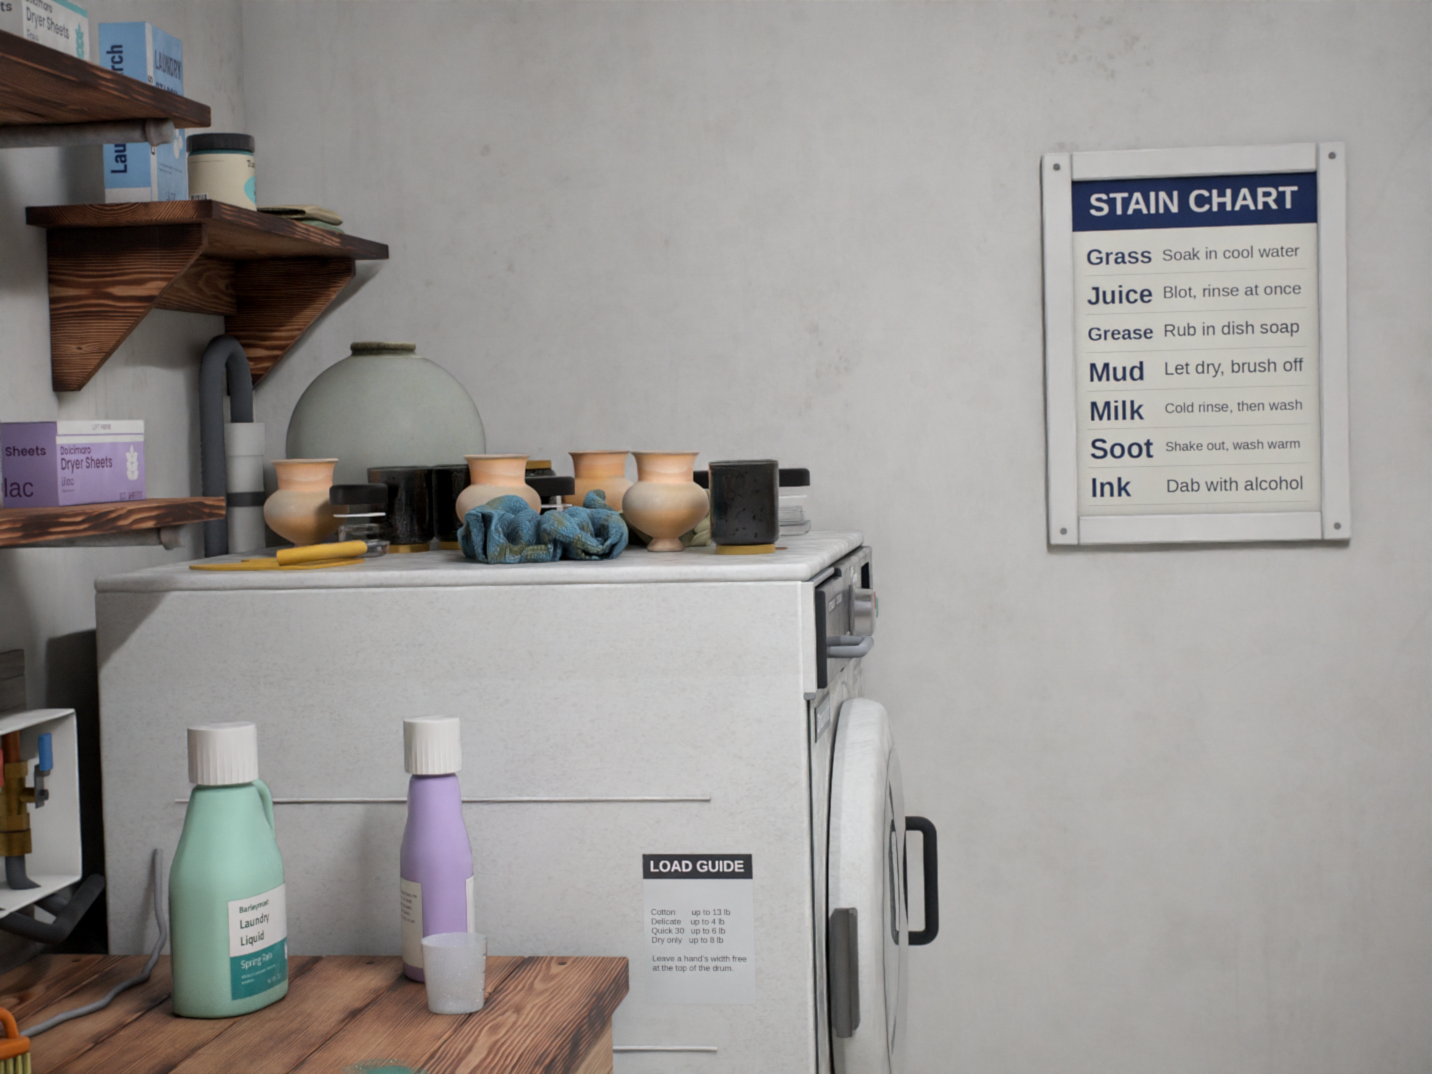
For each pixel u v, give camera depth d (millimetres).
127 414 2730
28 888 2308
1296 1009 3024
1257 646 3009
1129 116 2997
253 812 2182
